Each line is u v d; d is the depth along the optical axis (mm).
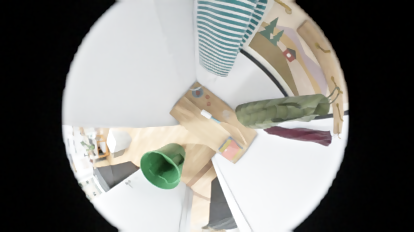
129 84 239
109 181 390
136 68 222
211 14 119
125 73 188
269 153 554
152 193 704
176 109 827
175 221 417
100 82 100
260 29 131
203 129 823
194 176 1535
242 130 850
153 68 305
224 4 67
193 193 1461
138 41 141
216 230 1000
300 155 253
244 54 268
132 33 97
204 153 1617
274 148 536
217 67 360
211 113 847
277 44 134
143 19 81
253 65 299
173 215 517
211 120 839
